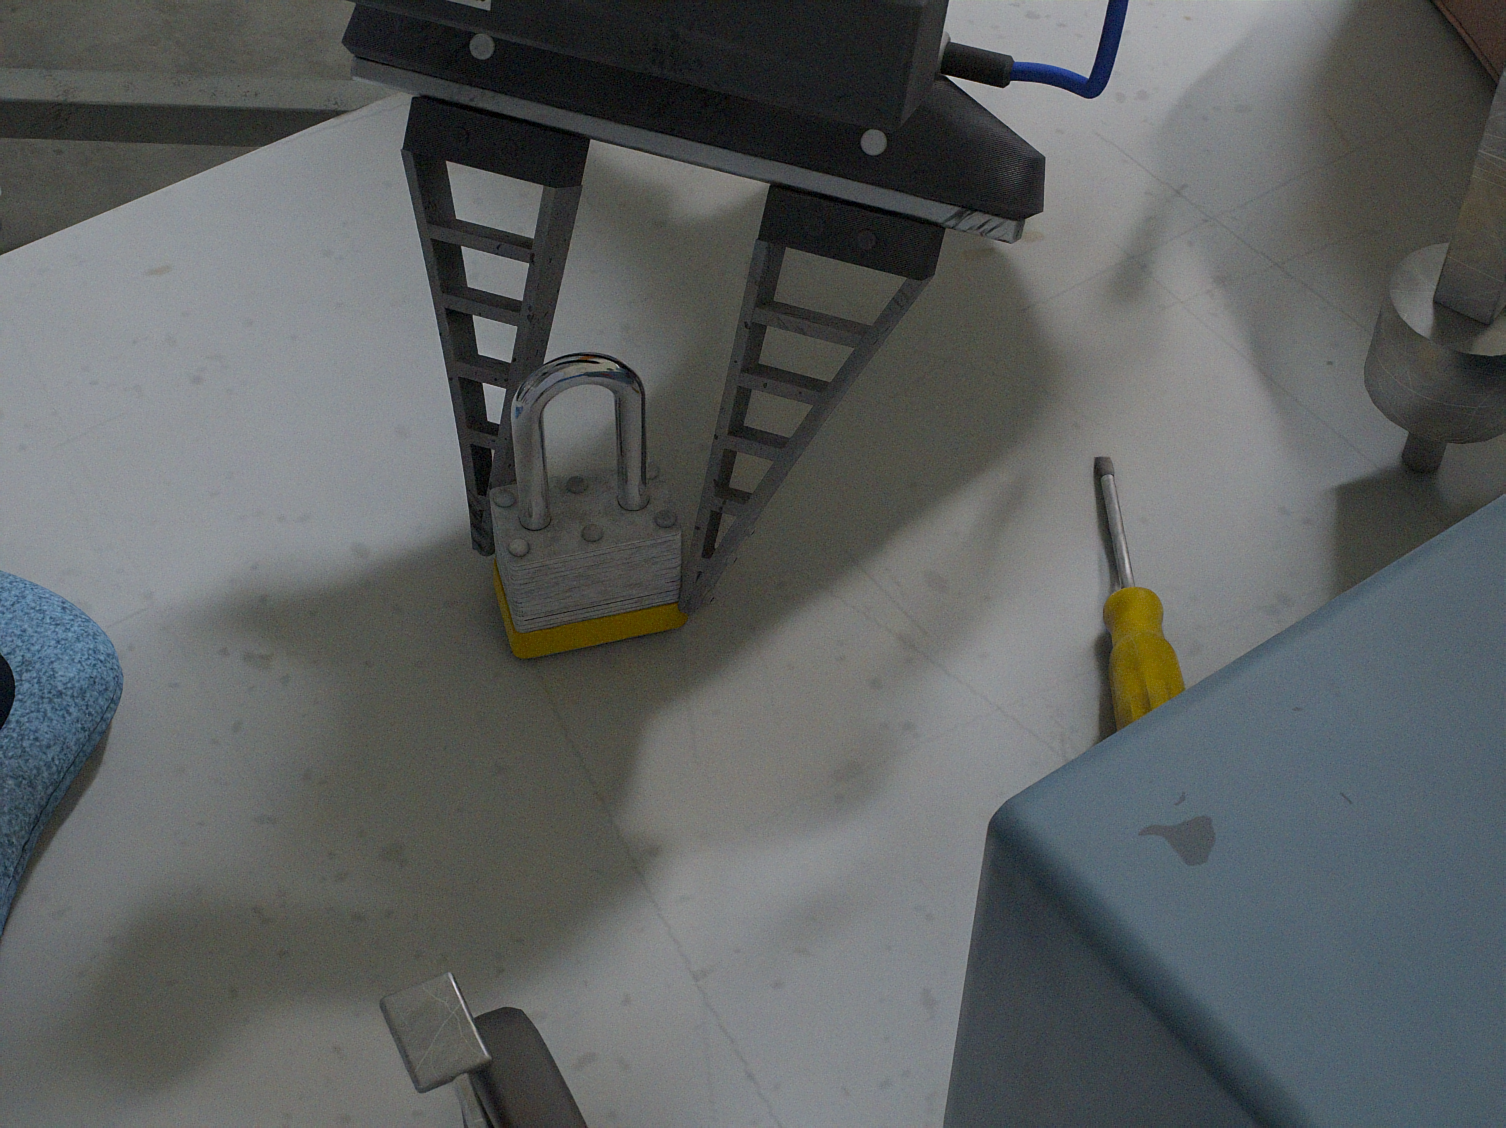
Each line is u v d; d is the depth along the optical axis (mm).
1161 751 399
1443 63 724
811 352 639
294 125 1693
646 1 450
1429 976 372
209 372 631
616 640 571
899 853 535
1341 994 369
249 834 536
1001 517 601
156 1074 497
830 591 585
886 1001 511
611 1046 503
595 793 545
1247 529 600
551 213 545
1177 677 549
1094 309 651
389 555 591
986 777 549
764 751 553
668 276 658
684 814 541
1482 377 566
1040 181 525
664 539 549
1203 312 651
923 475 610
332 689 563
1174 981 371
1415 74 720
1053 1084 415
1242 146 697
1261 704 406
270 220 671
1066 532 598
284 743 553
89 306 647
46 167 1851
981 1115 449
